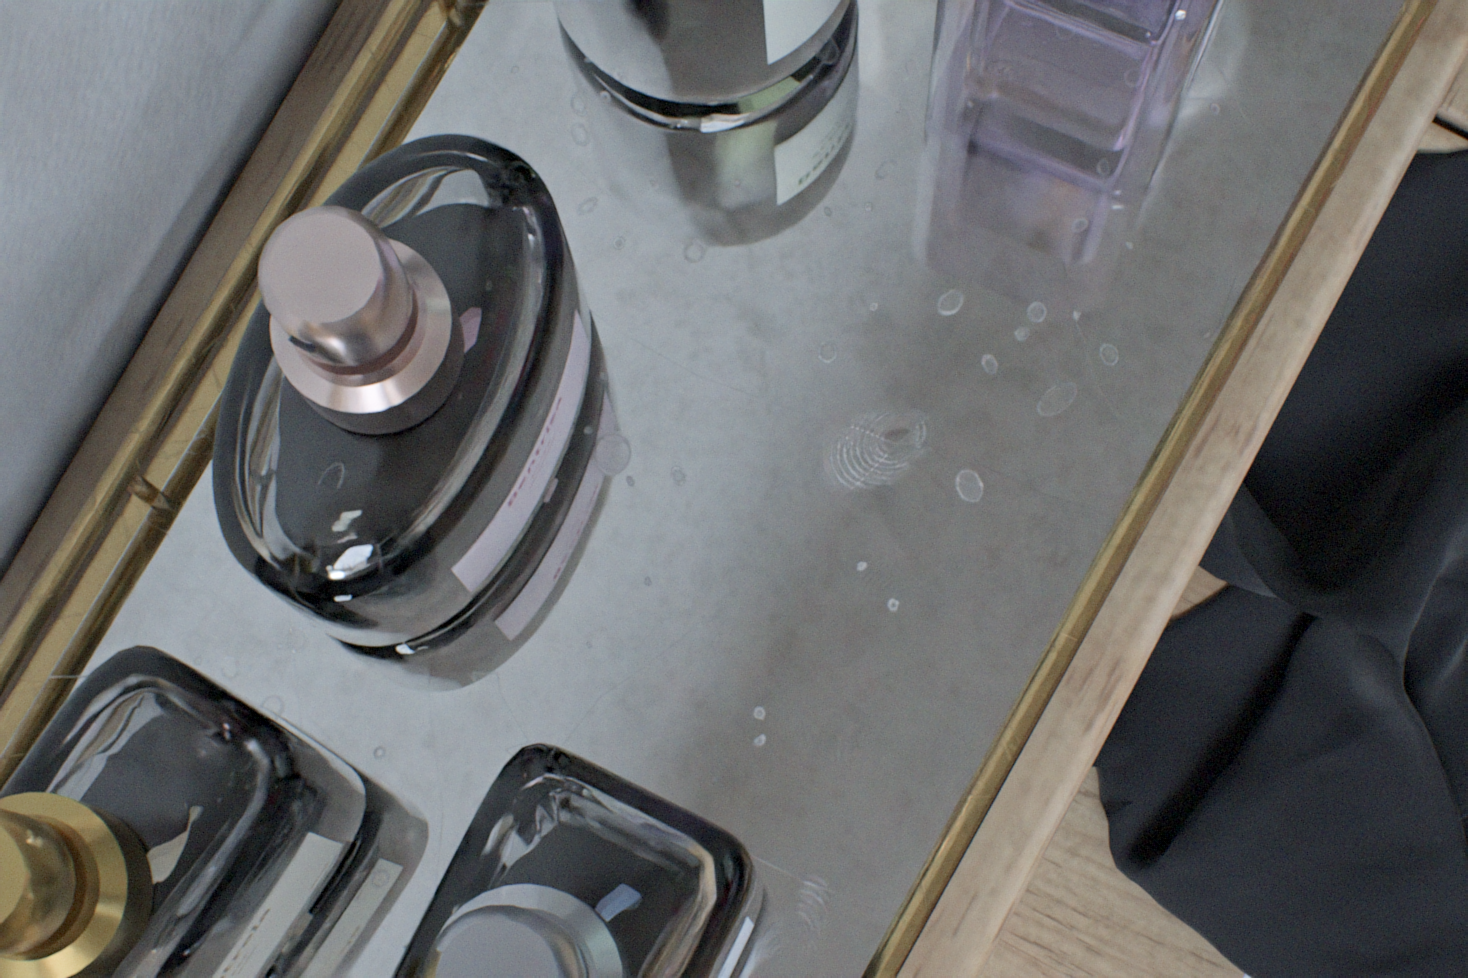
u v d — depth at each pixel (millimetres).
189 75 410
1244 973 775
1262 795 766
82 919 329
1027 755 424
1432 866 763
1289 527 798
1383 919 767
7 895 308
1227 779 771
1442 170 814
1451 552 758
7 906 308
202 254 440
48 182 382
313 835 377
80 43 369
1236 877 764
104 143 393
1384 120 438
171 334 438
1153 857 772
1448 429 778
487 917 297
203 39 408
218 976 373
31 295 396
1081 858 788
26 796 335
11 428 414
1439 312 802
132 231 420
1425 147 818
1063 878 787
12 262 384
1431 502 757
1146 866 767
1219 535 790
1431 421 802
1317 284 434
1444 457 769
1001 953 785
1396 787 769
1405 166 439
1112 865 788
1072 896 787
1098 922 785
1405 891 766
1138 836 778
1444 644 774
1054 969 783
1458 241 809
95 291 418
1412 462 780
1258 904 765
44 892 311
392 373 348
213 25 409
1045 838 423
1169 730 784
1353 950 766
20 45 353
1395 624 746
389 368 346
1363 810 771
